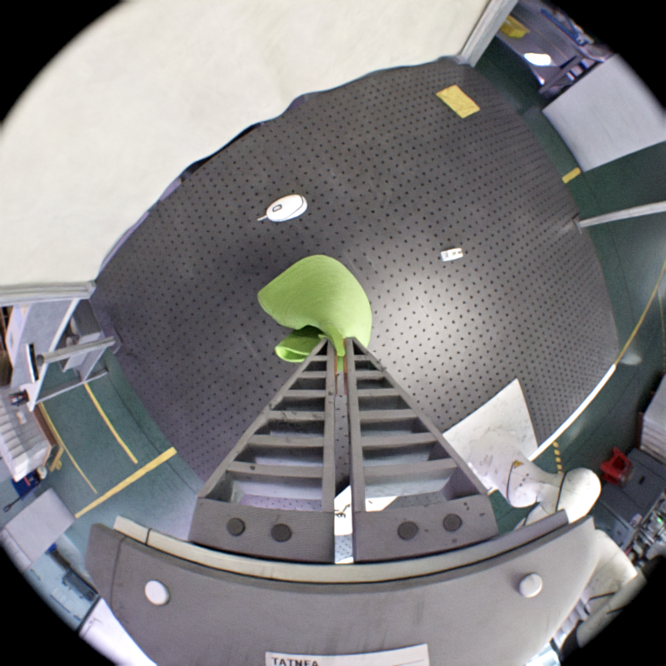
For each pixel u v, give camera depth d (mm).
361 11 240
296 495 67
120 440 1549
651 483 948
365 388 95
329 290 212
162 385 628
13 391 1240
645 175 1135
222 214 567
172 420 643
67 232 365
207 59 246
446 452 63
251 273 589
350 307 184
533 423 652
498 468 525
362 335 335
